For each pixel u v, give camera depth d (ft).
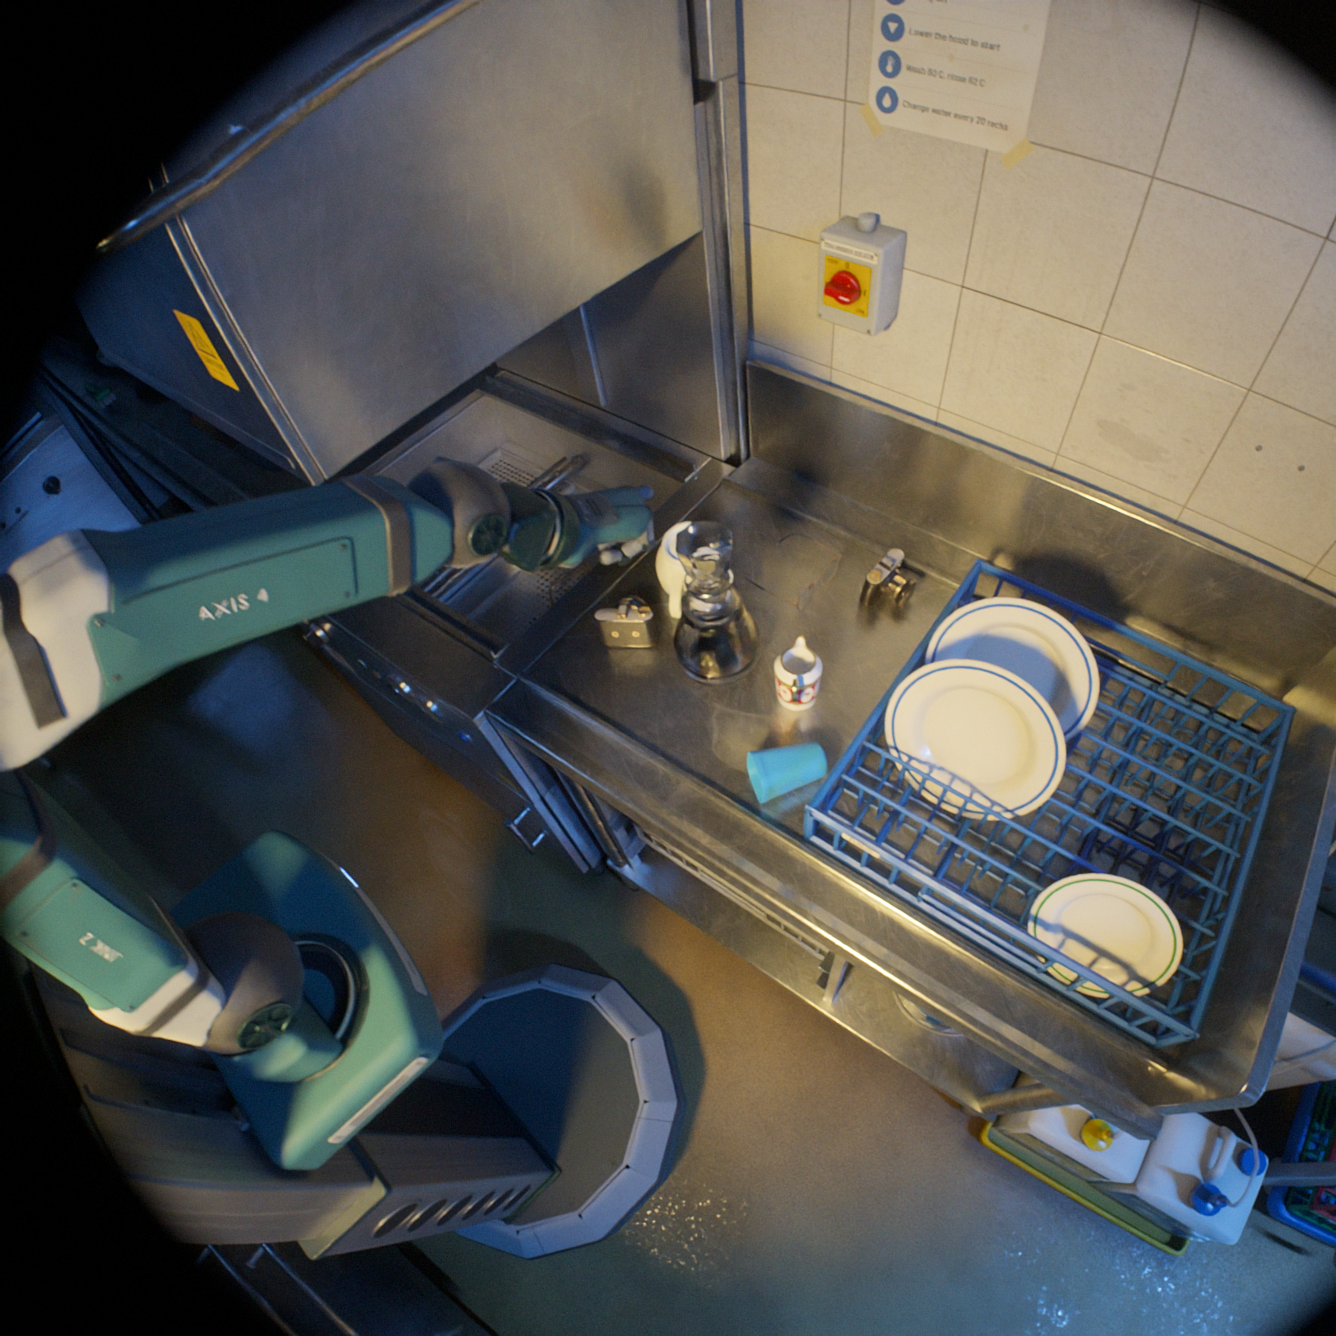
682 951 5.615
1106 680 3.308
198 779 6.409
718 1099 5.032
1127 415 3.096
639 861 5.295
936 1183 4.718
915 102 2.592
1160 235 2.481
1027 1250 4.465
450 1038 4.476
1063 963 2.501
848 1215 4.615
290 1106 1.865
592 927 5.715
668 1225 4.577
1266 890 2.561
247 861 2.273
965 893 2.932
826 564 3.977
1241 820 2.983
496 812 6.262
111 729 6.710
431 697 3.623
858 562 3.985
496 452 5.315
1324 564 3.025
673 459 4.434
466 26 1.843
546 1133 4.182
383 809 6.269
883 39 2.463
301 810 6.252
